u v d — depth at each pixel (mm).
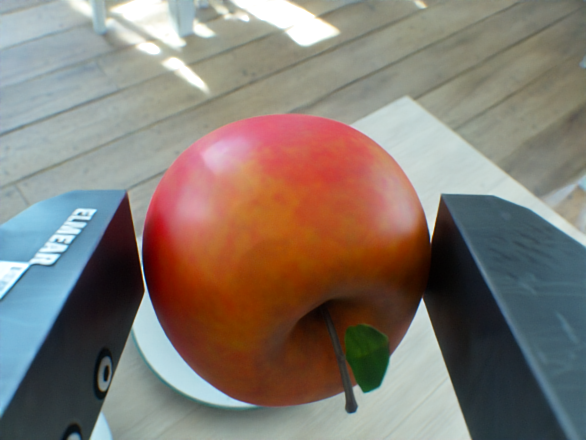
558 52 1997
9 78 1514
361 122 488
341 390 104
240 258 80
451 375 90
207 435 306
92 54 1627
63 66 1576
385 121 493
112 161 1382
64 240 82
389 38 1901
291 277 80
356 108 1645
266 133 91
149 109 1517
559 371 61
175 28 1716
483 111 1724
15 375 59
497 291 73
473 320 80
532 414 61
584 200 887
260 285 80
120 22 1741
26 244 81
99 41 1668
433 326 101
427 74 1803
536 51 1981
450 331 91
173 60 1662
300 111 1602
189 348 91
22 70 1541
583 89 1874
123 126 1464
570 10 2203
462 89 1779
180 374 308
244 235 80
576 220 857
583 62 1951
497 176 469
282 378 94
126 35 1705
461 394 85
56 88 1515
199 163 91
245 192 83
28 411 60
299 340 97
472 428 80
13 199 1269
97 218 88
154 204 97
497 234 86
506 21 2081
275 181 83
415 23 1985
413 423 327
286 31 1842
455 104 1725
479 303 78
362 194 84
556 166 1610
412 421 327
